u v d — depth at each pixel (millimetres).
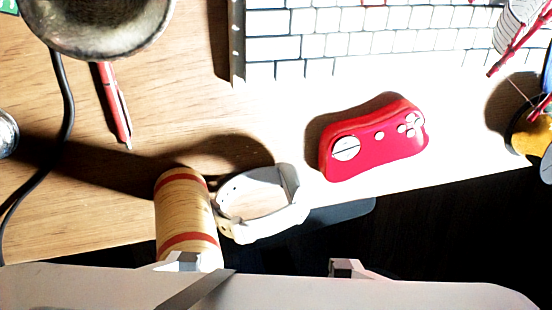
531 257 2076
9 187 341
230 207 415
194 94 341
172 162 370
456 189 1629
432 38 342
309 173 418
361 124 383
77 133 333
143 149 356
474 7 336
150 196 383
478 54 364
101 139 341
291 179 354
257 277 161
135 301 137
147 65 319
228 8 304
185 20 309
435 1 322
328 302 144
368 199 857
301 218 364
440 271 1904
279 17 298
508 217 1825
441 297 152
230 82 337
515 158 488
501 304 147
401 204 1592
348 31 326
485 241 1874
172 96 337
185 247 290
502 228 1858
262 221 342
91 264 1356
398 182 458
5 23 275
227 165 387
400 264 1794
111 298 138
